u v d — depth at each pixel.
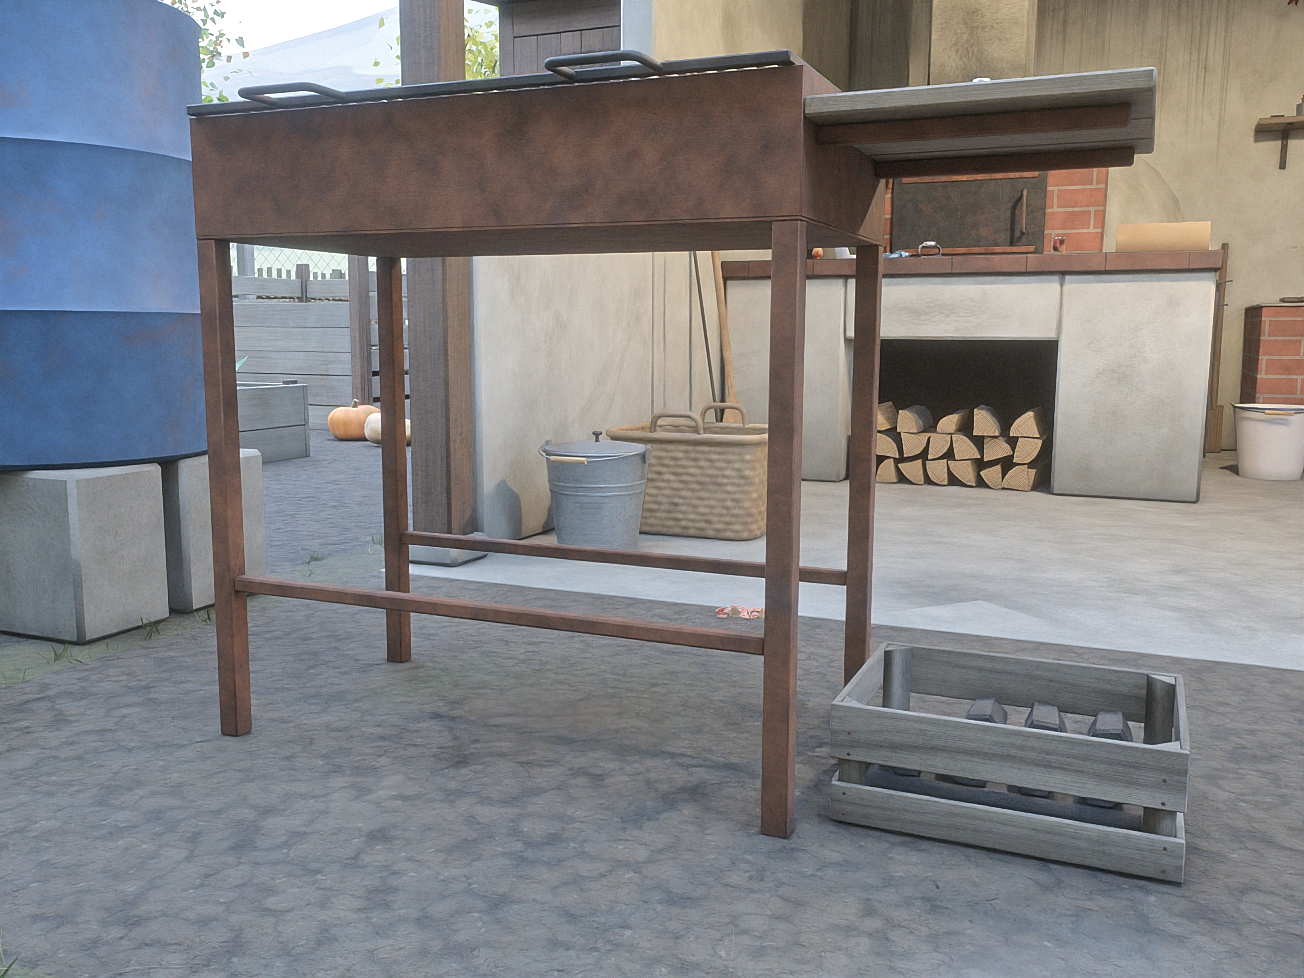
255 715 1.622
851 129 1.162
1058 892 1.125
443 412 2.608
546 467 3.043
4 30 1.869
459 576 2.524
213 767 1.431
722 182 1.171
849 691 1.303
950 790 1.252
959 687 1.471
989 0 4.050
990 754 1.195
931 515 3.393
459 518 2.675
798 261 1.151
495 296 2.755
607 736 1.543
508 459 2.857
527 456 2.945
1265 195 5.097
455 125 1.287
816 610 2.234
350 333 5.949
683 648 1.970
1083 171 3.978
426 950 1.013
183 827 1.261
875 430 1.530
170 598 2.197
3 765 1.439
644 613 2.211
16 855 1.196
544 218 1.257
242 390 4.500
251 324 6.246
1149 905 1.102
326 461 4.703
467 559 2.653
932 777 1.273
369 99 1.312
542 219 1.258
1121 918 1.077
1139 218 4.195
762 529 3.023
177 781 1.387
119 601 2.032
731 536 2.961
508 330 2.820
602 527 2.696
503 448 2.831
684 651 1.952
